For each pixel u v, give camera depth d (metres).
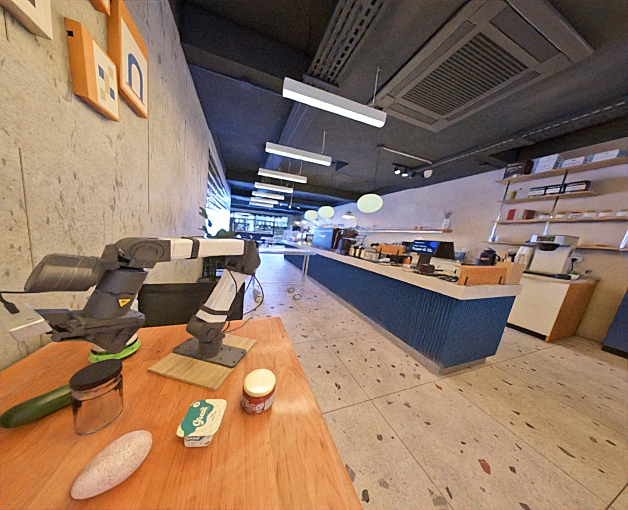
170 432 0.313
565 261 1.920
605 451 0.848
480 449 0.816
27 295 0.454
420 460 0.757
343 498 0.250
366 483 0.673
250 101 1.745
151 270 1.090
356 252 2.237
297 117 1.930
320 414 0.364
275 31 1.338
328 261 2.900
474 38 1.057
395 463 0.740
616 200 1.894
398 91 1.472
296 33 1.341
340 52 1.158
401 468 0.725
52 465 0.260
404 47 1.153
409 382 1.174
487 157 2.466
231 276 0.499
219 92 1.660
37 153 0.450
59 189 0.511
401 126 1.946
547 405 1.079
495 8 0.916
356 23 0.995
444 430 0.887
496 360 1.477
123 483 0.248
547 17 0.935
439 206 3.602
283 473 0.271
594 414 1.043
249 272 0.529
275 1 1.164
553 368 1.431
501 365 1.418
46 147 0.469
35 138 0.444
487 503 0.645
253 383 0.365
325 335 1.651
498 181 2.617
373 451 0.776
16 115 0.404
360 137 2.219
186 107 1.450
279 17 1.249
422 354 1.356
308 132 2.198
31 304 0.464
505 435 0.886
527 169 2.422
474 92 1.423
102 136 0.645
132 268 0.320
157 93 0.993
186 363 0.463
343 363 1.303
